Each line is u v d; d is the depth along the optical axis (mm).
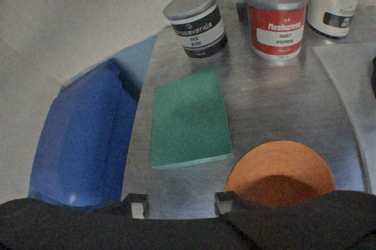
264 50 234
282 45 205
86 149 363
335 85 173
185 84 254
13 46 402
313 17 202
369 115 131
